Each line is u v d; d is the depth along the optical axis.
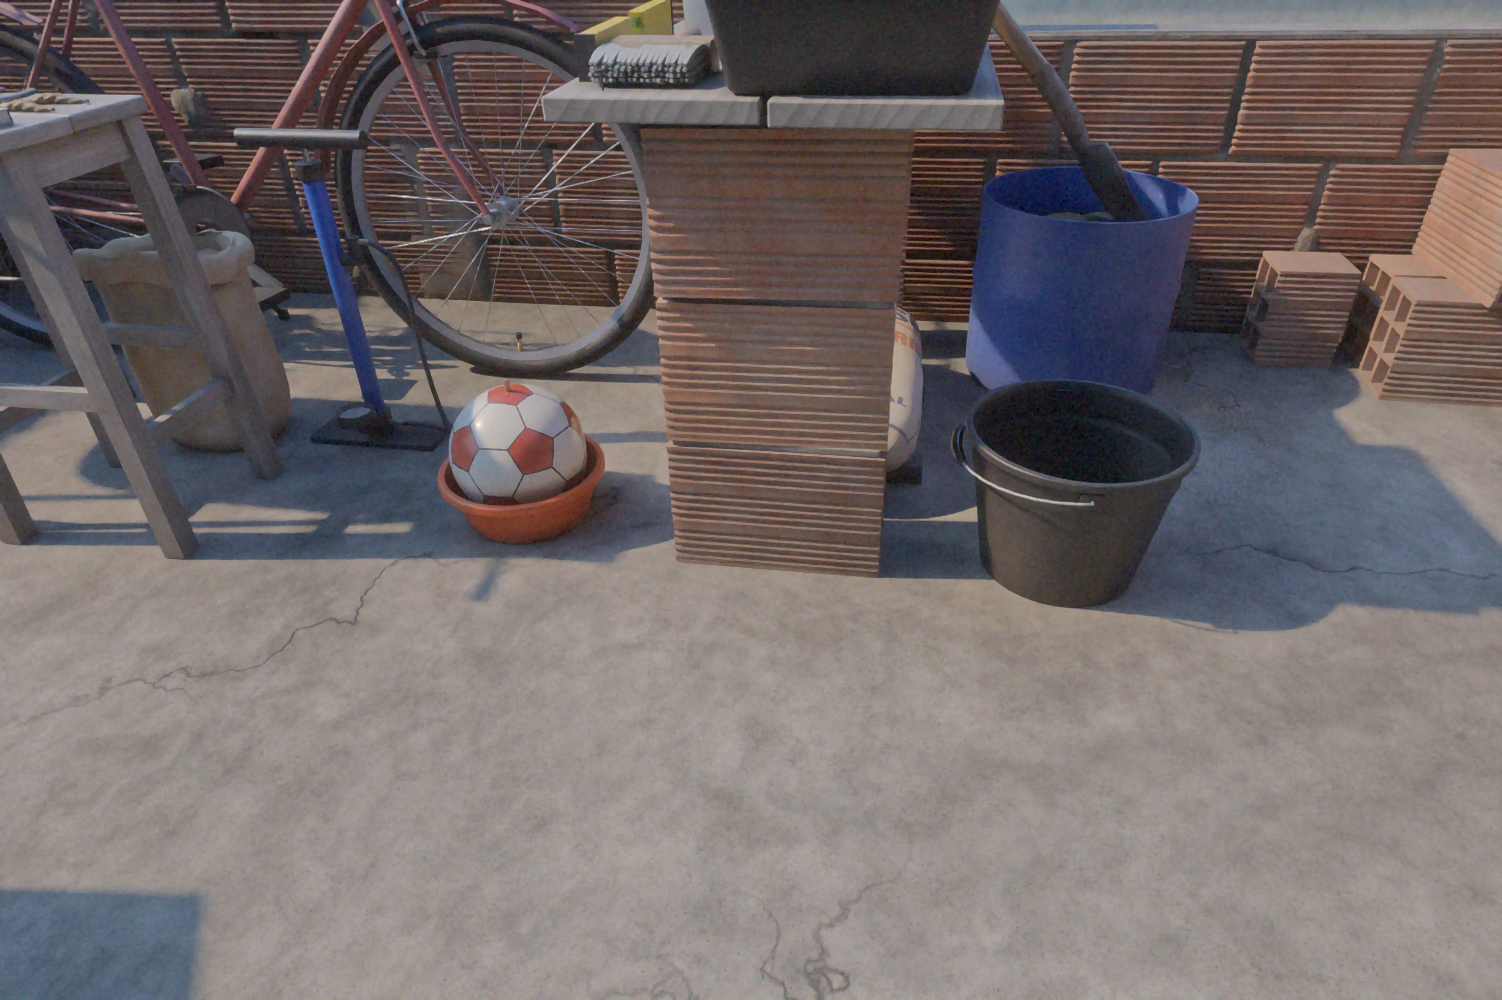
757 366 1.219
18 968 0.898
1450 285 1.749
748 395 1.245
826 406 1.237
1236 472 1.596
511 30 1.627
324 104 1.739
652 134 1.069
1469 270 1.717
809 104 0.984
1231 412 1.771
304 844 1.007
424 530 1.497
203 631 1.302
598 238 2.189
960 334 2.104
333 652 1.260
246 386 1.557
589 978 0.878
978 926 0.913
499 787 1.065
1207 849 0.980
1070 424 1.419
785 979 0.873
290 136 1.459
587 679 1.208
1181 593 1.330
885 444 1.257
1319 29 1.758
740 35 0.972
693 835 1.007
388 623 1.307
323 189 1.509
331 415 1.834
